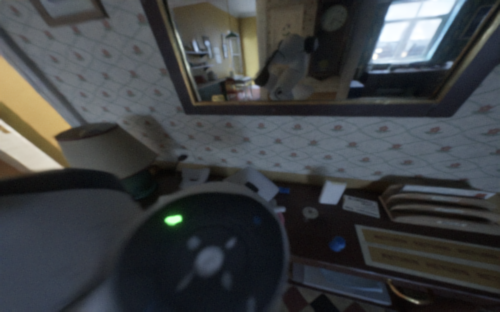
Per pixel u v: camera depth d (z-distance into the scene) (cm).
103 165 49.0
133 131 71.2
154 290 5.8
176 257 6.4
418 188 50.0
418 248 43.5
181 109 56.9
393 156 50.9
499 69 32.2
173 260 6.3
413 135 45.0
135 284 5.8
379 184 60.4
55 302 7.8
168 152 76.1
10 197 9.1
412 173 53.6
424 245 44.1
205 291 6.1
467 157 45.8
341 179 63.0
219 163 73.1
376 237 46.8
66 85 61.4
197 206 7.5
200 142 66.4
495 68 32.3
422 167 51.3
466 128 40.8
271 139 57.1
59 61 54.6
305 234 49.3
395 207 50.9
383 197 58.1
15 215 8.8
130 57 47.9
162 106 57.9
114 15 41.2
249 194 9.3
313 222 52.6
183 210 7.3
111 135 49.3
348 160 55.9
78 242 9.4
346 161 56.3
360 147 51.3
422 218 47.1
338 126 48.1
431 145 45.8
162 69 48.3
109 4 39.7
